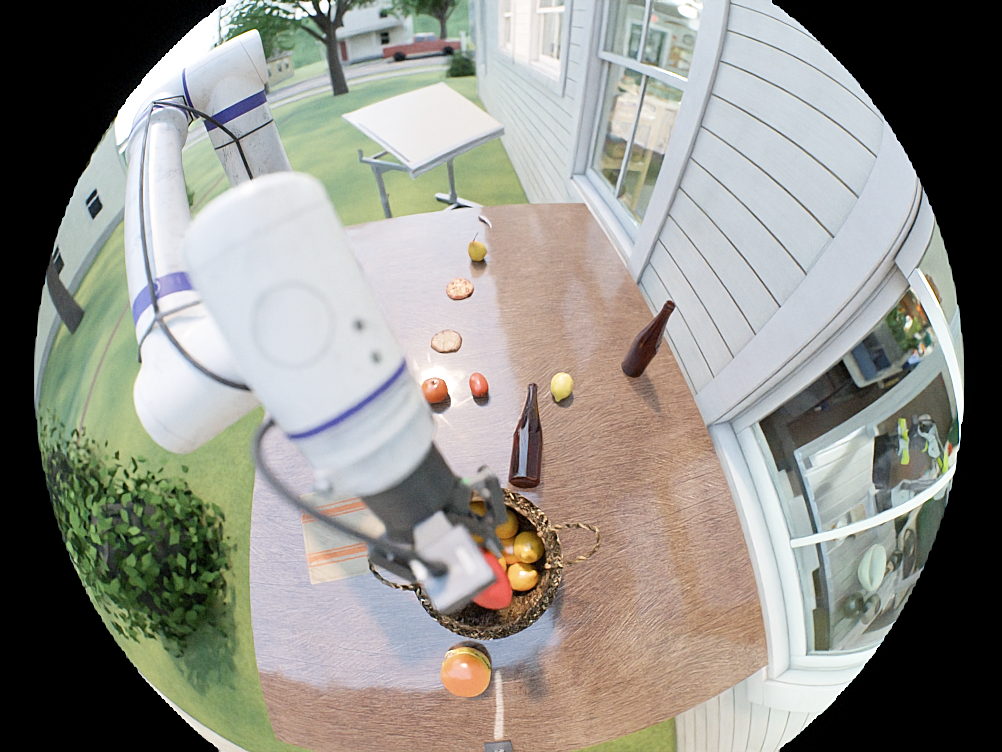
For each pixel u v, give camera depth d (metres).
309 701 0.451
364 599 0.604
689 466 0.766
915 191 0.135
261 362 0.144
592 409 0.855
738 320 0.741
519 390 0.884
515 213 1.342
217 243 0.116
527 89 2.224
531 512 0.581
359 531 0.134
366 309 0.176
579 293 1.079
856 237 0.335
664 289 1.079
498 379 0.902
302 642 0.533
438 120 1.867
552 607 0.606
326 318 0.153
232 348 0.143
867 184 0.263
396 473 0.192
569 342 0.970
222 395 0.222
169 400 0.194
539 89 1.935
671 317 1.065
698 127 0.678
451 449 0.797
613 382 0.898
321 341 0.152
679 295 0.995
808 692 0.289
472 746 0.428
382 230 1.287
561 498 0.734
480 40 4.177
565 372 0.915
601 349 0.957
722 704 0.638
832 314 0.435
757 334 0.660
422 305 1.047
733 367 0.763
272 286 0.133
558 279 1.114
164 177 0.216
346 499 0.722
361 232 1.287
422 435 0.207
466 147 1.940
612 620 0.584
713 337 0.856
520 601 0.584
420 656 0.544
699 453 0.783
